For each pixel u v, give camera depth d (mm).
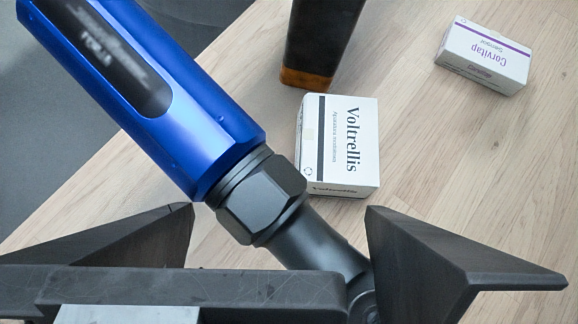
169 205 158
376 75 511
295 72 459
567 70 549
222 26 825
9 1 1479
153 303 65
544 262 452
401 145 481
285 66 454
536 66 545
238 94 479
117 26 152
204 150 147
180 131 147
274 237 155
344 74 505
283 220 151
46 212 408
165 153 152
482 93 520
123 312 64
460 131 497
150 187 429
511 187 479
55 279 68
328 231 160
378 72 512
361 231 439
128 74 150
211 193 154
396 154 476
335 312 65
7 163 1280
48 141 1319
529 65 505
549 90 534
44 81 1389
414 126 492
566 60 555
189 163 148
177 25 844
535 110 521
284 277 69
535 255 453
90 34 151
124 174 430
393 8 551
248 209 151
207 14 791
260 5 527
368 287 154
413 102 503
